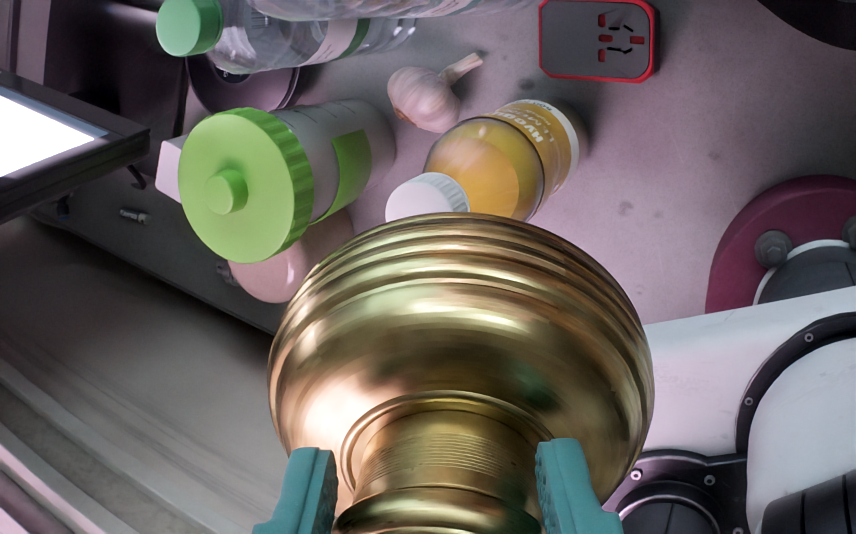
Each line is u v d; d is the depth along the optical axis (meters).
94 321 0.679
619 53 0.405
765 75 0.417
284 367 0.215
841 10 0.303
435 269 0.196
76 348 0.631
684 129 0.452
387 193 0.561
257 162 0.410
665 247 0.485
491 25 0.482
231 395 0.632
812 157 0.420
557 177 0.405
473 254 0.198
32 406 0.519
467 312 0.190
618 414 0.202
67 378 0.588
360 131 0.493
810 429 0.248
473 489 0.172
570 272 0.203
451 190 0.310
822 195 0.384
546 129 0.405
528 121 0.389
